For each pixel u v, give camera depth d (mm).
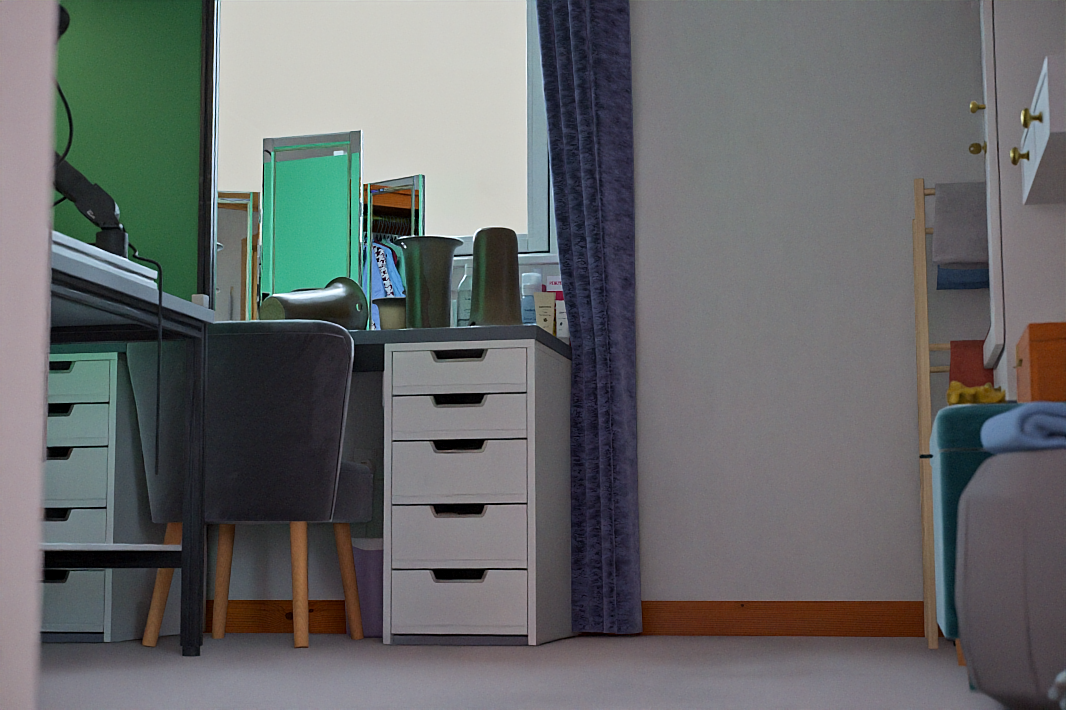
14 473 1098
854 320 4382
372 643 4042
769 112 4489
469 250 4741
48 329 2858
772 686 2681
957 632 2637
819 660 3330
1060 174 2998
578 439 4327
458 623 3903
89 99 3782
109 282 3162
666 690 2610
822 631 4296
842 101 4452
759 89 4502
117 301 3236
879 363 4357
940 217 3784
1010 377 3272
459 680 2836
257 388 3868
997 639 2179
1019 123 3322
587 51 4443
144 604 4266
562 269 4387
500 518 3909
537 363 3963
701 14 4558
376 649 3783
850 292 4392
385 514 3967
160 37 3764
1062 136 2725
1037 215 3295
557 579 4123
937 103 4399
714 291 4468
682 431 4445
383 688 2672
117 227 3311
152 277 3383
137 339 3645
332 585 4599
